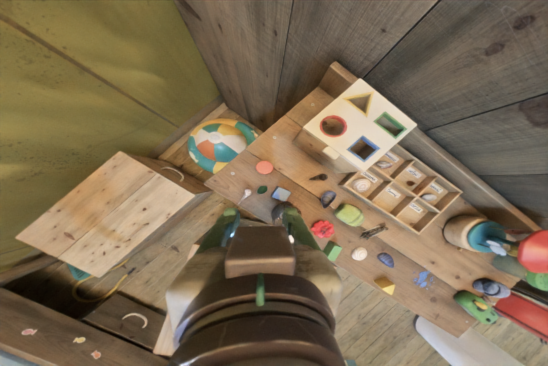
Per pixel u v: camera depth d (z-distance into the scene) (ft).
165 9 1.521
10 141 1.500
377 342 4.299
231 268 0.222
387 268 1.420
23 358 2.145
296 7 0.884
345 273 4.050
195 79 2.434
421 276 1.460
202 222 3.586
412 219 1.388
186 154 3.445
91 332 2.643
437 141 1.136
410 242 1.425
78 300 3.380
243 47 1.428
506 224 1.412
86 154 2.161
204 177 3.520
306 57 1.139
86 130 1.910
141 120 2.353
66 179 2.272
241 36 1.321
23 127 1.485
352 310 4.149
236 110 3.284
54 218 2.163
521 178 1.021
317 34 0.950
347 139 0.909
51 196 2.323
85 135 1.948
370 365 4.329
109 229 2.245
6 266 2.844
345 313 4.133
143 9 1.415
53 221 2.164
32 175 1.900
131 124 2.287
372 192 1.320
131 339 2.858
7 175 1.718
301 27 0.967
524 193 1.107
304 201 1.294
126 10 1.346
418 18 0.655
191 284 0.241
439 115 0.961
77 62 1.389
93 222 2.217
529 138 0.804
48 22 1.132
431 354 4.515
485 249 1.280
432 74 0.798
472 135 0.955
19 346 2.149
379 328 4.274
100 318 2.866
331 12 0.810
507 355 3.200
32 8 1.047
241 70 1.790
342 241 1.355
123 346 2.712
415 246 1.433
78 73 1.457
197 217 3.567
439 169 1.280
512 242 1.146
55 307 3.398
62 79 1.417
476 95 0.771
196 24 1.530
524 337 4.832
